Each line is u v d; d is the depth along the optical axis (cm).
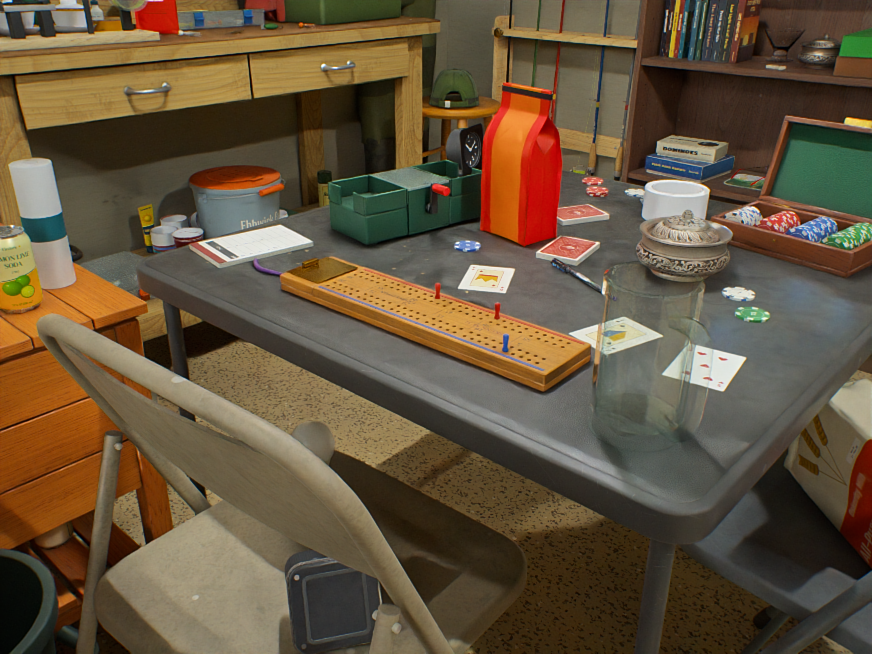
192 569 95.7
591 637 145.1
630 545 167.0
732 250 119.6
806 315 98.9
